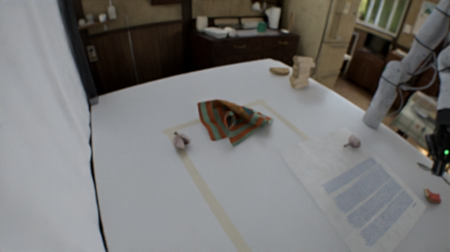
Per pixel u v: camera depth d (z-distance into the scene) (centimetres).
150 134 67.7
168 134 68.1
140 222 42.9
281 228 43.1
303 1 175.8
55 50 43.9
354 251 36.6
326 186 52.4
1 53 17.8
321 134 71.1
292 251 38.4
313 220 44.3
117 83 165.7
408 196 47.1
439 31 38.5
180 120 74.5
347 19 169.9
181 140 60.9
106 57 146.1
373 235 39.1
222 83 99.6
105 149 60.9
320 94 97.0
